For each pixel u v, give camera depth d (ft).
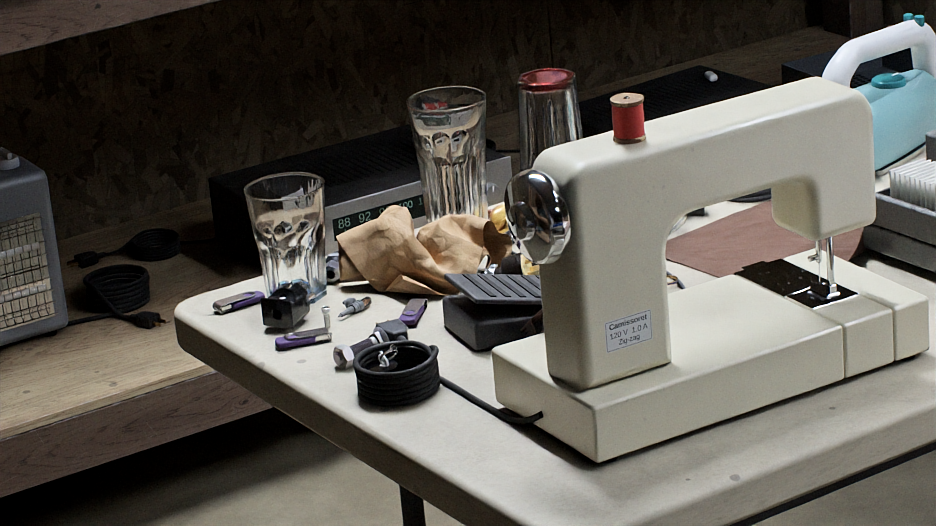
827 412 7.874
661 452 7.717
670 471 7.592
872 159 7.979
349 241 9.112
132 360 12.961
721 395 7.798
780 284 8.325
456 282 8.629
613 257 7.570
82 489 13.532
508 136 15.744
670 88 15.437
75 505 13.358
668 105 15.136
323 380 8.440
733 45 17.197
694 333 8.013
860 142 7.926
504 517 7.462
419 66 15.879
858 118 7.896
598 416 7.584
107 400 12.582
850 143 7.907
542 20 16.294
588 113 15.123
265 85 15.318
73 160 14.751
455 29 15.953
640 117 7.559
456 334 8.677
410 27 15.770
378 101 15.782
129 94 14.839
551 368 7.798
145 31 14.790
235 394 12.979
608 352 7.653
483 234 9.205
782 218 8.060
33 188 13.033
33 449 12.425
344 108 15.661
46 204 13.098
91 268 14.240
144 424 12.732
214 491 13.379
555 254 7.478
